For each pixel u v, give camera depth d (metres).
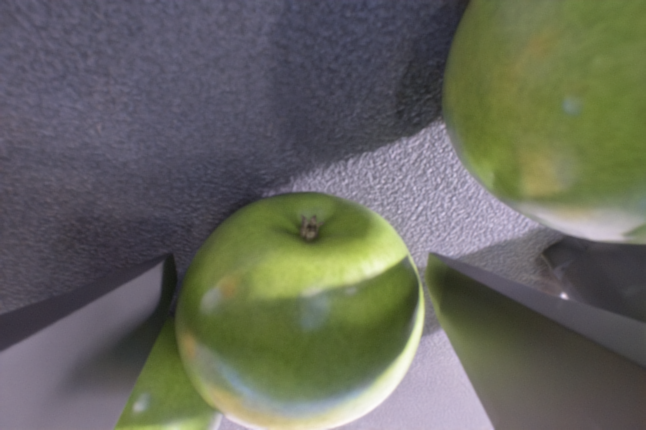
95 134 0.127
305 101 0.129
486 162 0.090
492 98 0.081
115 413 0.096
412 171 0.155
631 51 0.064
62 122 0.123
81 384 0.083
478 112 0.085
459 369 0.282
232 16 0.110
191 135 0.132
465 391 0.310
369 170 0.152
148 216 0.152
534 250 0.201
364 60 0.123
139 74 0.116
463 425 0.361
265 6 0.109
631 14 0.064
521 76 0.075
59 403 0.077
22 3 0.102
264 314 0.105
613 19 0.065
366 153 0.146
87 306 0.083
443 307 0.116
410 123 0.140
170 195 0.147
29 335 0.069
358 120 0.137
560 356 0.075
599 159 0.073
